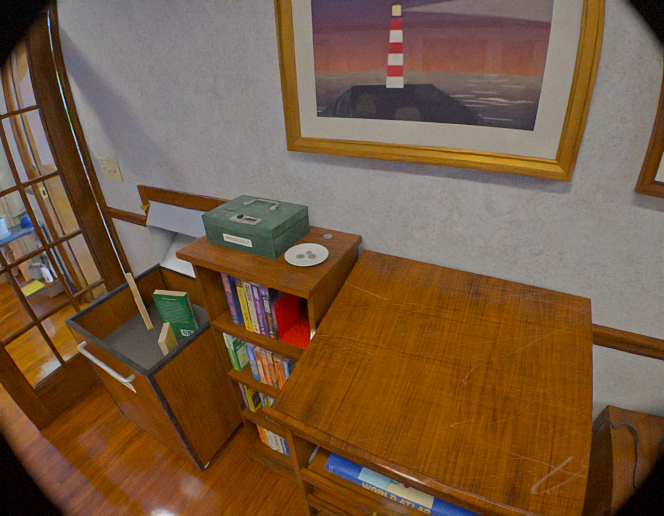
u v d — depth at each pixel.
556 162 0.671
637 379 0.826
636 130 0.595
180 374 1.156
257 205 0.992
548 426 0.576
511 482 0.520
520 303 0.788
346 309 0.849
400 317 0.809
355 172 0.939
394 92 0.767
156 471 1.440
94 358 1.161
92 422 1.648
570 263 0.783
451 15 0.637
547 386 0.632
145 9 0.990
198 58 0.992
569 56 0.578
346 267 0.967
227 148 1.113
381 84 0.771
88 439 1.557
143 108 1.211
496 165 0.728
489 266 0.888
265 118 0.989
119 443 1.553
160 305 1.334
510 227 0.814
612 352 0.830
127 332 1.440
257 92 0.958
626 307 0.761
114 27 1.087
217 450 1.433
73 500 1.256
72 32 1.203
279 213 0.935
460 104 0.715
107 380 1.369
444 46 0.672
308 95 0.868
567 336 0.703
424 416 0.631
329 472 0.808
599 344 0.831
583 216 0.722
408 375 0.698
